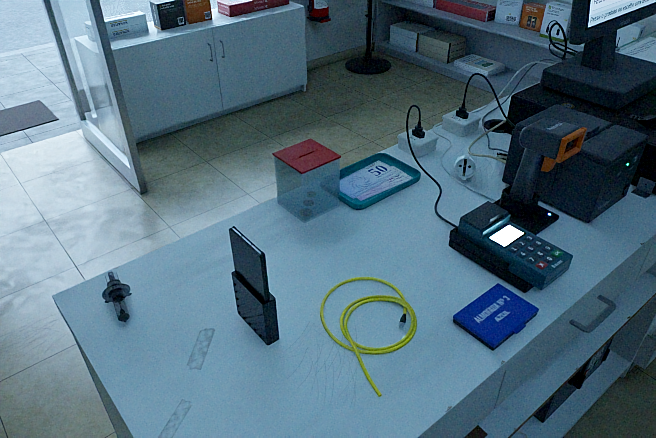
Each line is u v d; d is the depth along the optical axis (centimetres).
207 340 78.2
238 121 351.8
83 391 183.7
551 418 163.7
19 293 222.9
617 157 92.9
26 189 287.6
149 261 92.7
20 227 260.1
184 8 319.6
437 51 413.7
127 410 68.9
